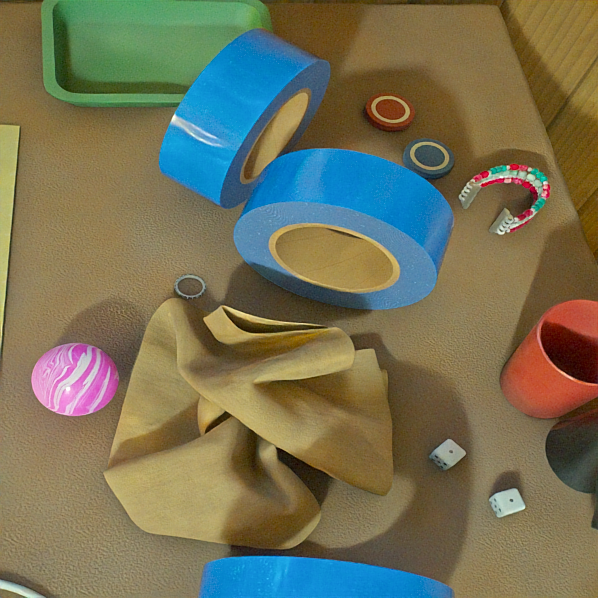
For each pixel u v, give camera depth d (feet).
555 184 2.555
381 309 2.283
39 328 2.120
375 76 2.638
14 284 2.162
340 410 1.980
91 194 2.309
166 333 2.129
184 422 2.053
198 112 2.020
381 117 2.541
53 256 2.212
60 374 1.910
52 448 1.995
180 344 2.035
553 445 2.157
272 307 2.239
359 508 2.038
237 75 2.012
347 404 2.035
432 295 2.325
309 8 2.723
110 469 1.898
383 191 1.922
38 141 2.359
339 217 1.922
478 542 2.044
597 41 3.258
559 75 3.410
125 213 2.299
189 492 1.865
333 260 2.221
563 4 3.051
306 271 2.187
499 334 2.302
